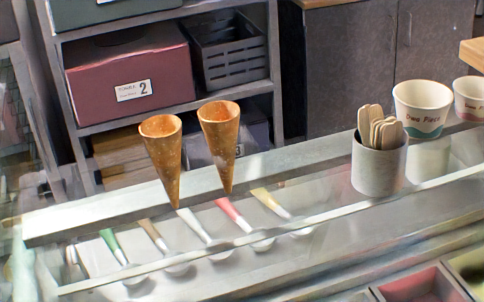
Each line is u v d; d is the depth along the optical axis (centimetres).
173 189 63.1
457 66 270.7
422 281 112.1
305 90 249.4
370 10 236.9
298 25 236.9
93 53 210.3
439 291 111.6
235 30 259.5
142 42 215.2
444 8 249.3
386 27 244.3
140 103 215.5
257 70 231.7
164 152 59.0
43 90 223.0
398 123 62.7
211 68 245.5
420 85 79.1
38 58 230.9
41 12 184.1
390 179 65.0
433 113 72.8
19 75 185.5
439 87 77.6
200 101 224.5
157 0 196.1
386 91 263.5
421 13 246.5
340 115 261.8
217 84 228.4
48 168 203.6
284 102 281.0
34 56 215.1
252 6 263.9
